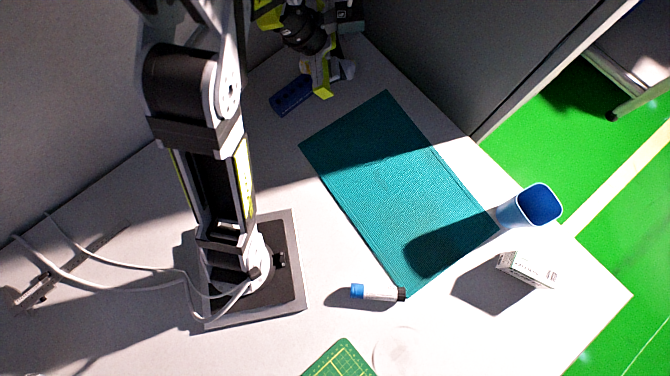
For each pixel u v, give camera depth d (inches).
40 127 19.95
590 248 55.62
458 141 27.03
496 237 25.18
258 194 25.85
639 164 59.20
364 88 28.12
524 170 58.81
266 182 26.09
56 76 18.32
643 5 57.80
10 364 22.89
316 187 26.02
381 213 25.47
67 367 22.86
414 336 23.47
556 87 62.78
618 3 15.01
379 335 23.47
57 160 22.57
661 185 58.32
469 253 24.88
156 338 23.33
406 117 27.40
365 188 25.93
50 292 24.02
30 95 18.16
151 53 10.23
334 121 27.27
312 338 23.39
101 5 17.14
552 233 25.29
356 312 23.83
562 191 57.94
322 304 23.94
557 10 17.11
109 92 21.29
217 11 9.60
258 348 23.21
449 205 25.65
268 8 13.40
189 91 10.18
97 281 24.22
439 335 23.50
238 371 22.86
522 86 21.92
